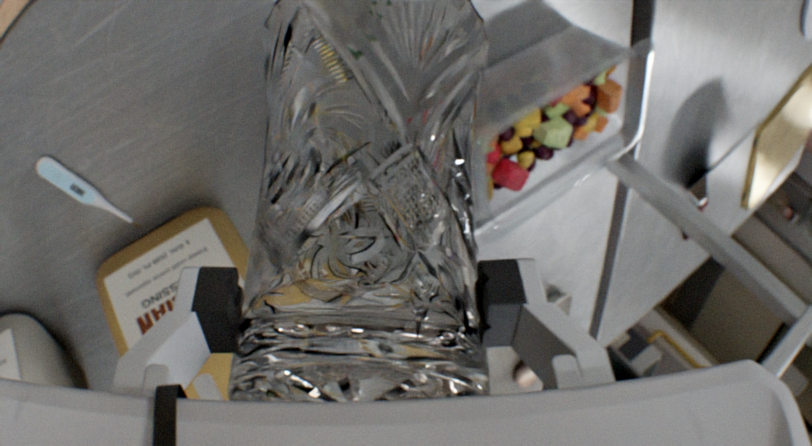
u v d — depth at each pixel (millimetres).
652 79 880
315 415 116
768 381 117
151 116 474
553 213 932
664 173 1099
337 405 119
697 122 1067
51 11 368
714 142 1175
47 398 113
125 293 479
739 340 4371
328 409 118
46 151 430
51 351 489
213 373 422
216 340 154
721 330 4529
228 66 491
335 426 114
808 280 3643
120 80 439
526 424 115
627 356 3098
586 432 113
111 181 485
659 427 112
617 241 1162
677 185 1173
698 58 933
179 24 442
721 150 1228
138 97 457
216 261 490
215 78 490
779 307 713
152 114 474
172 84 470
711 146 1176
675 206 844
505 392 1269
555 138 663
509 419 116
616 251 1182
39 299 499
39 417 108
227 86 502
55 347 508
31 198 442
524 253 952
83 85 420
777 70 1206
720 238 794
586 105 695
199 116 503
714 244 793
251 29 483
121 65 432
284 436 112
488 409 118
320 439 112
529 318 149
